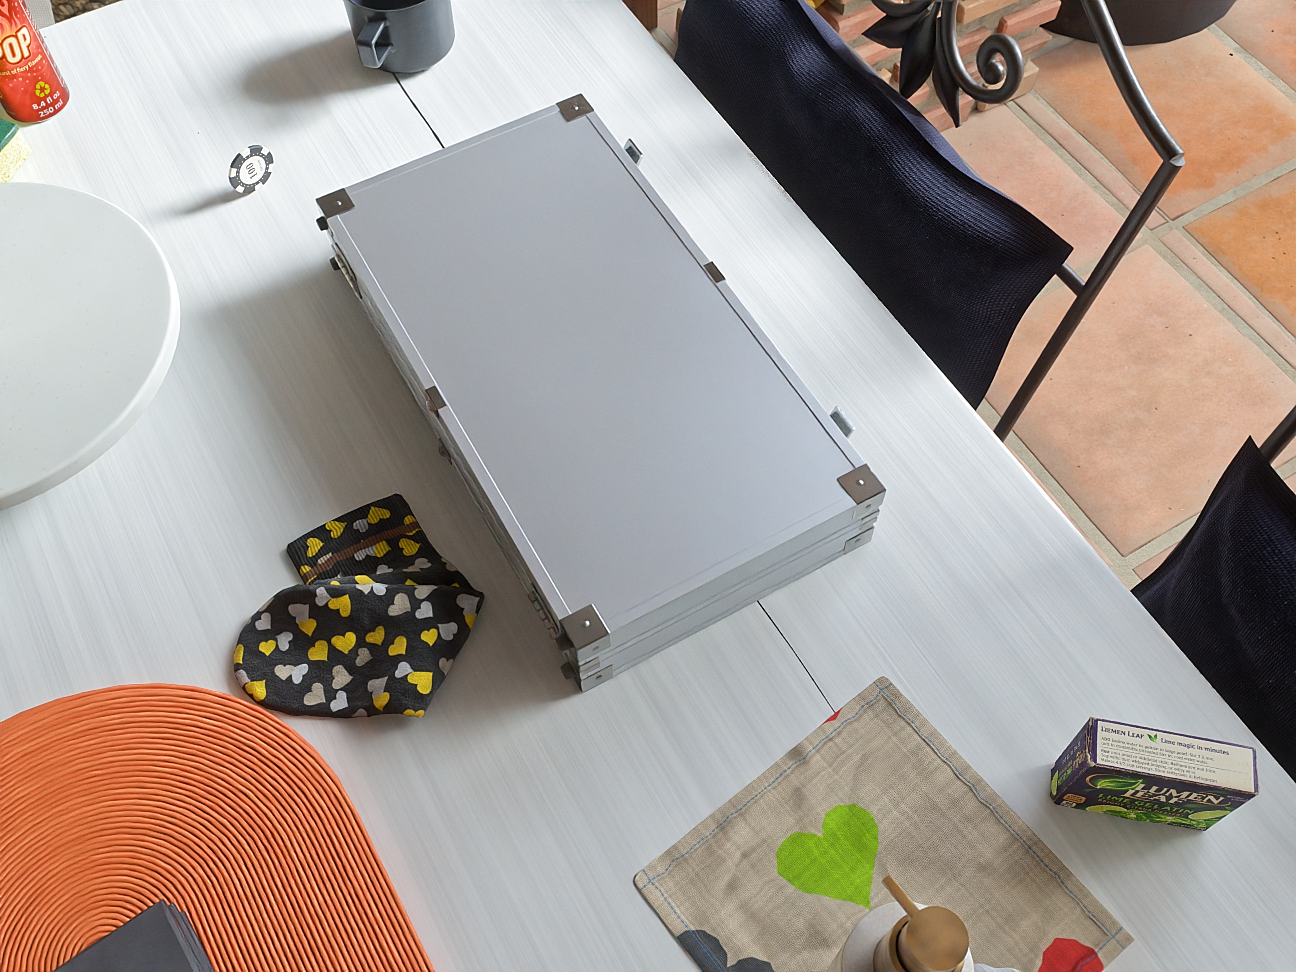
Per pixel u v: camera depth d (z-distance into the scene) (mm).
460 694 755
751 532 736
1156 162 2020
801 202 1013
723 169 972
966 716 745
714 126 995
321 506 822
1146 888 693
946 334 932
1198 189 1990
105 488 831
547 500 748
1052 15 1956
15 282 841
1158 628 773
